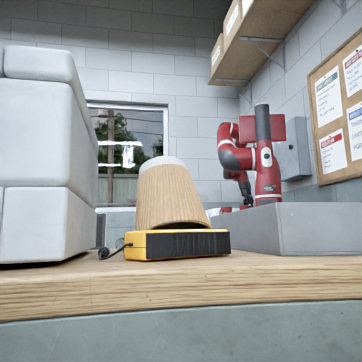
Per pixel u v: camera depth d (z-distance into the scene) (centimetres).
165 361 24.4
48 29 290.6
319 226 38.5
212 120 301.3
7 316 23.3
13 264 36.2
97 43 296.1
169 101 297.5
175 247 33.4
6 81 32.0
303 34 203.2
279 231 37.6
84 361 23.6
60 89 32.6
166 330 24.9
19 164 30.6
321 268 27.9
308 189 194.0
